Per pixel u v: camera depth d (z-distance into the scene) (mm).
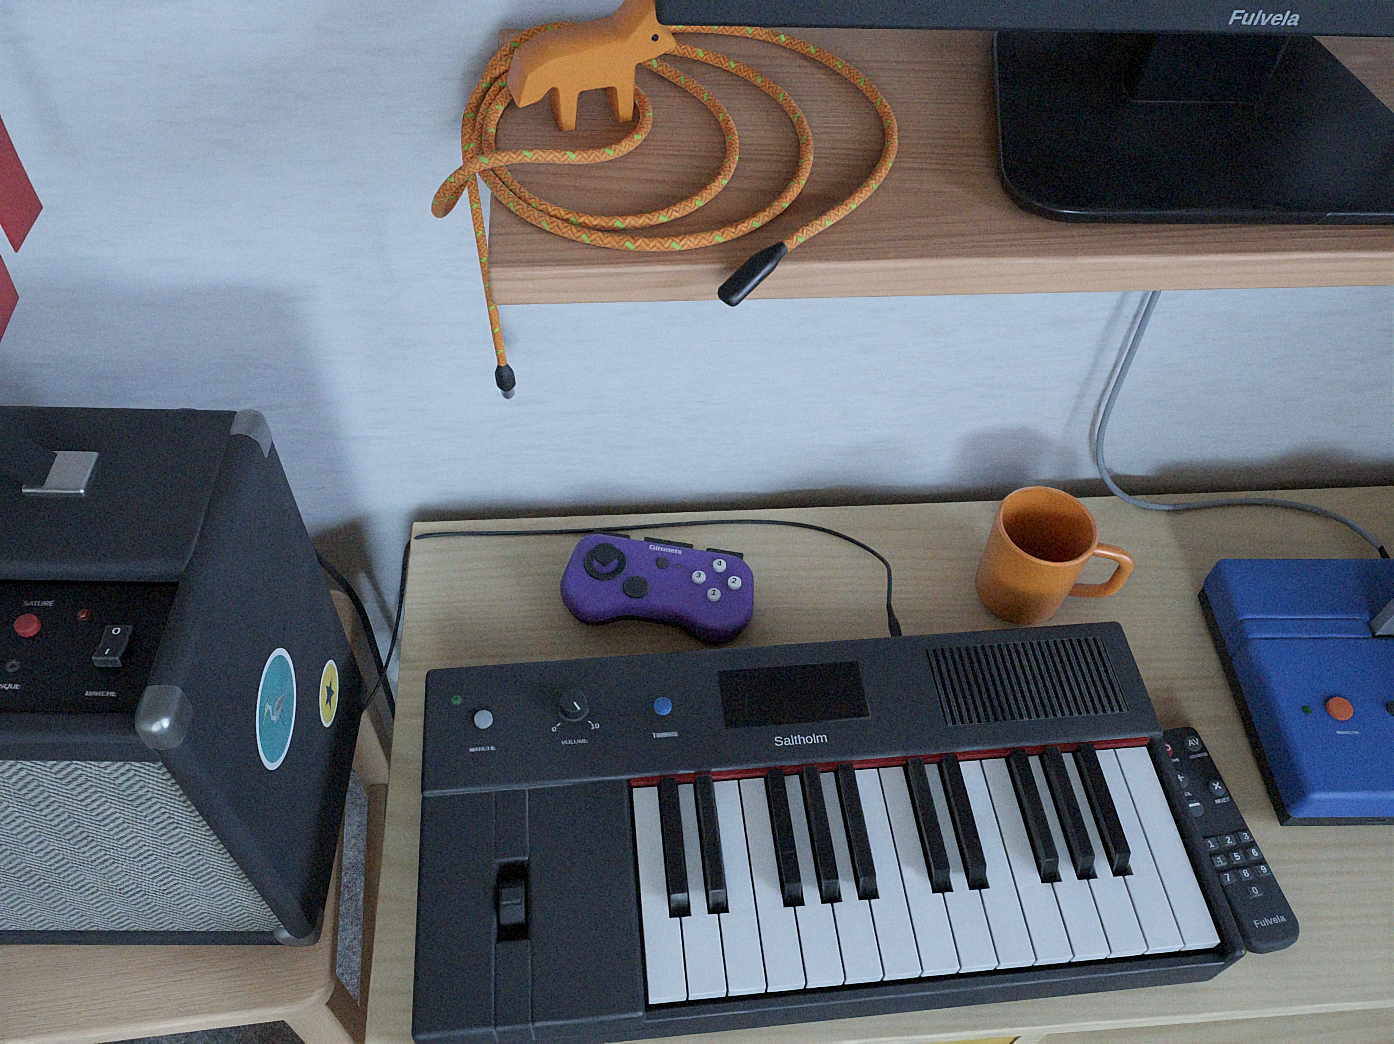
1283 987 735
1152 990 730
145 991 751
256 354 819
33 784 569
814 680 784
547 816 720
